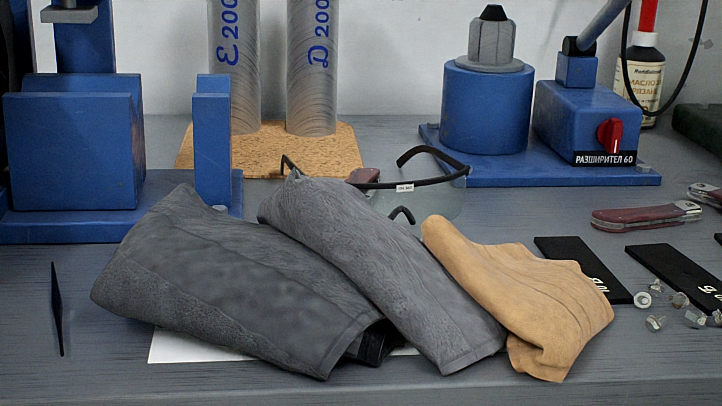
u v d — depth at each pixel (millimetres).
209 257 574
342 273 578
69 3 726
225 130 738
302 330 543
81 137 726
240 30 994
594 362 581
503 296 577
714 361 587
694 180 943
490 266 633
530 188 902
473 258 603
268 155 965
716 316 628
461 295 597
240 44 999
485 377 559
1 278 669
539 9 1147
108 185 743
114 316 618
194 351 576
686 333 622
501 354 586
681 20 1174
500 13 948
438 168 953
